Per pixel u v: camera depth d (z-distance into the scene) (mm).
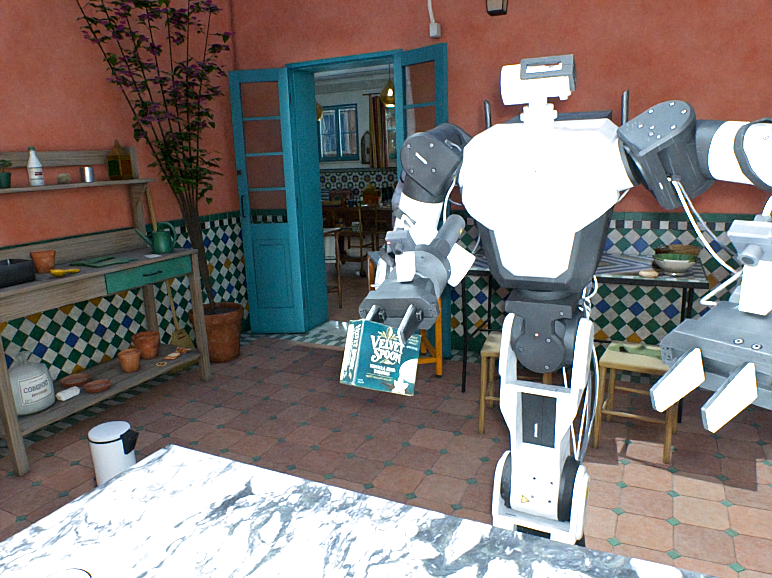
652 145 875
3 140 2819
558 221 962
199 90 4036
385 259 1204
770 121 801
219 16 4154
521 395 1201
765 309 455
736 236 452
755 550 1884
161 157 3608
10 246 2890
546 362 1130
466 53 3580
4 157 2804
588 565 837
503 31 3453
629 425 2836
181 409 3222
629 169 936
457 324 4022
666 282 2668
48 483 2473
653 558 1883
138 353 3269
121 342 3574
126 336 3607
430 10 3488
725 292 3236
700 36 3010
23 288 2490
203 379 3630
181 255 3346
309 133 4467
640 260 3175
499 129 1051
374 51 3841
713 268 3236
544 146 942
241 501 1037
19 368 2711
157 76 3485
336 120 11280
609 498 2238
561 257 997
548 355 1121
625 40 3175
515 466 1210
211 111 4161
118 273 2970
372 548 898
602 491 2288
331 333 4564
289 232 4391
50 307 2633
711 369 476
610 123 1003
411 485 2394
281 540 924
